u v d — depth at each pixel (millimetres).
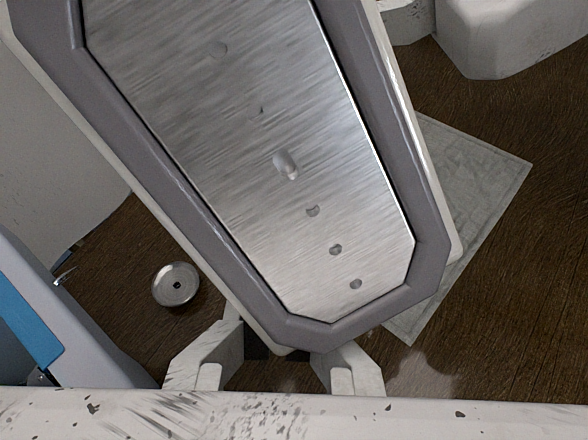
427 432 87
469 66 169
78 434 83
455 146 697
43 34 61
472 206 635
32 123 509
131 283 614
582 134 690
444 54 819
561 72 768
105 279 621
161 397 91
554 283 564
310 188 84
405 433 87
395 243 96
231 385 528
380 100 77
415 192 88
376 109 78
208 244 84
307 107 76
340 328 103
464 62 170
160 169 74
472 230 613
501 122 718
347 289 99
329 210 88
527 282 567
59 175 573
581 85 747
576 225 606
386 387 512
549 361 514
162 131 72
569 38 168
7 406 87
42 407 87
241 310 103
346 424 88
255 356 133
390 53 81
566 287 560
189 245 91
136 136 71
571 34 166
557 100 733
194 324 573
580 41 806
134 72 67
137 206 686
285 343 101
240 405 90
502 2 145
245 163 79
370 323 104
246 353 132
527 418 92
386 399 95
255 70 71
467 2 152
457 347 530
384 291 102
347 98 77
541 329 534
